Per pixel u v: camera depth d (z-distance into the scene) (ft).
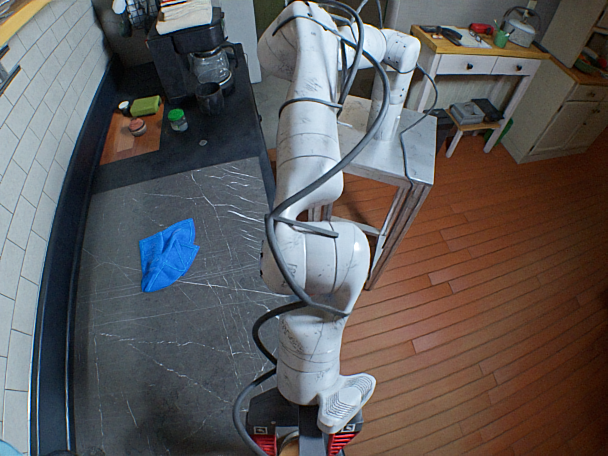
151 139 3.138
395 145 2.905
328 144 0.977
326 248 0.850
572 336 4.554
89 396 1.735
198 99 3.122
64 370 1.799
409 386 4.371
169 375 1.866
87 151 2.852
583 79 4.532
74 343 1.939
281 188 0.936
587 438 3.486
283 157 0.982
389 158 2.808
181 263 2.309
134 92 3.705
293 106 1.013
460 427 3.942
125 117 3.395
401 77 2.261
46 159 2.192
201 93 3.269
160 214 2.586
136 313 2.100
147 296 2.176
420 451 3.793
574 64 4.766
